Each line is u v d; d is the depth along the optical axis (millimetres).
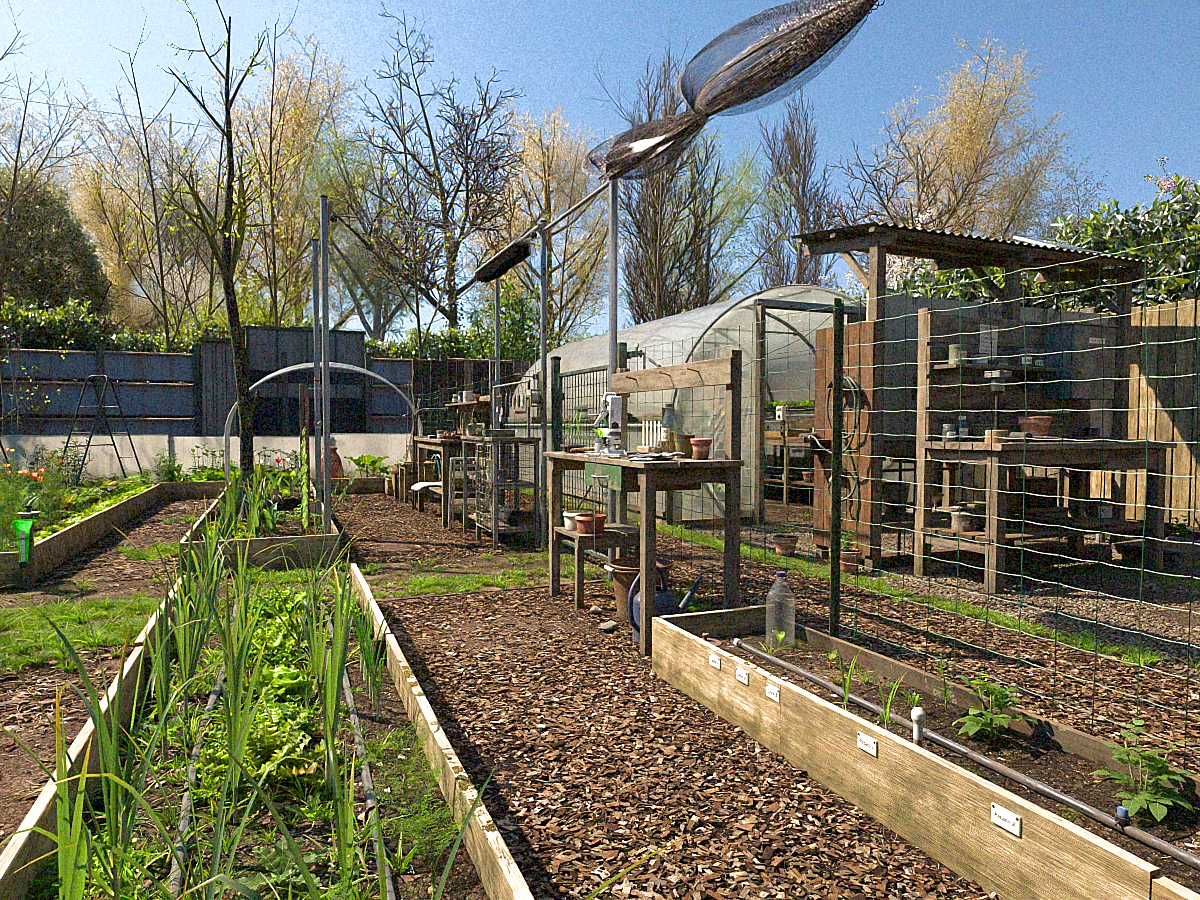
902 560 4909
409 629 3259
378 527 6445
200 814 1523
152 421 11348
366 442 10587
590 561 4926
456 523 6732
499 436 5380
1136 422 5833
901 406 4671
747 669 2173
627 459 3104
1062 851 1299
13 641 2933
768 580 4278
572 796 1799
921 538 4413
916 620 3430
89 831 894
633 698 2434
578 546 3594
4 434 10628
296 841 1341
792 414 9752
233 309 5892
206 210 5894
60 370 10863
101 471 9339
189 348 14239
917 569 4444
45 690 2491
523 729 2213
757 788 1835
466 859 1370
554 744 2085
